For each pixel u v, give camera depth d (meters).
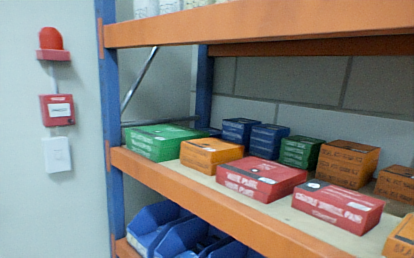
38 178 0.958
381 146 0.734
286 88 0.907
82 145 1.021
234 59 1.043
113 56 0.845
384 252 0.416
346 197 0.504
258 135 0.852
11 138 0.873
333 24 0.345
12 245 0.968
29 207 0.967
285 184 0.586
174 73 1.180
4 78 0.818
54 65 0.889
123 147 0.928
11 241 0.962
